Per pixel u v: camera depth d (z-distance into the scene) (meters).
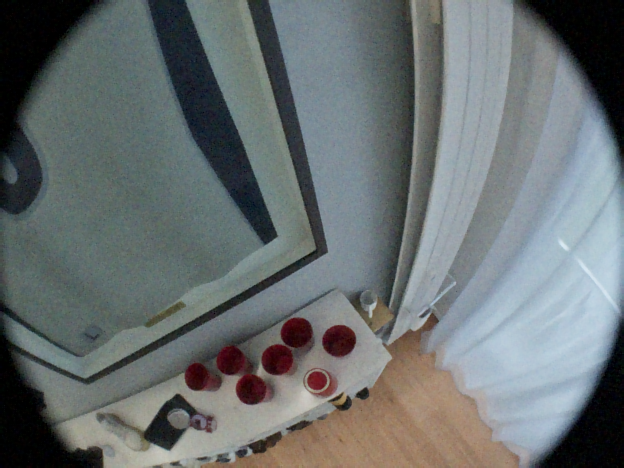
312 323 0.725
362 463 1.106
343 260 0.708
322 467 1.129
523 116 0.494
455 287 1.304
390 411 1.309
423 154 0.492
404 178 0.611
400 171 0.582
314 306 0.759
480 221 0.916
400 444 1.140
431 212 0.542
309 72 0.318
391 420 1.266
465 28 0.234
